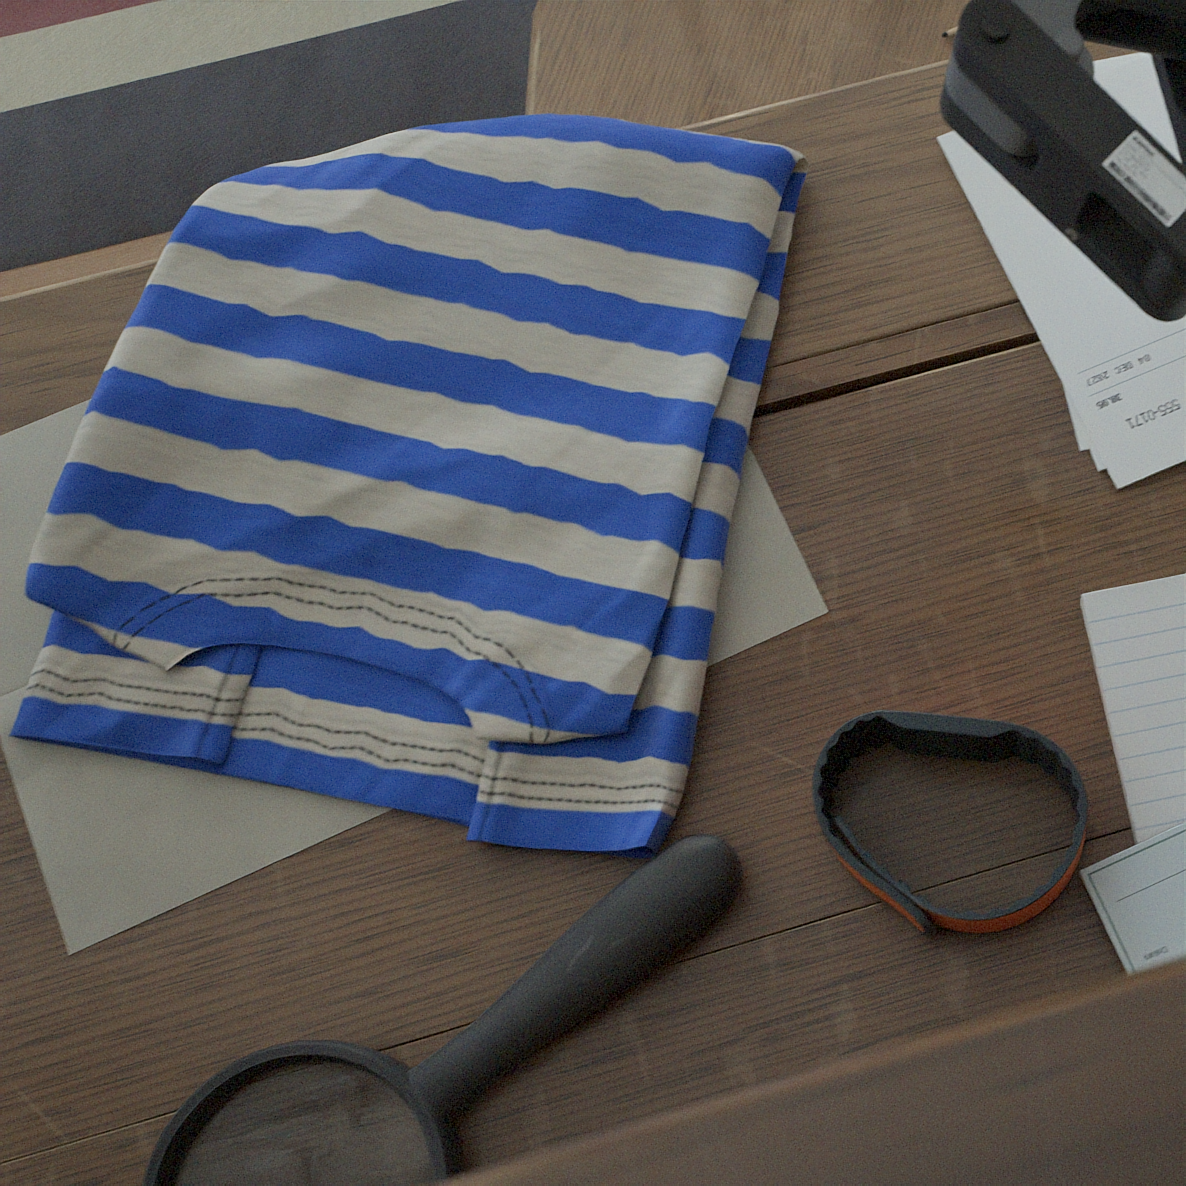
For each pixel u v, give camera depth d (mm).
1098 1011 105
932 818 462
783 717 470
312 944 451
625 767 460
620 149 502
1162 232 262
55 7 1441
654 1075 442
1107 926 446
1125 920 446
